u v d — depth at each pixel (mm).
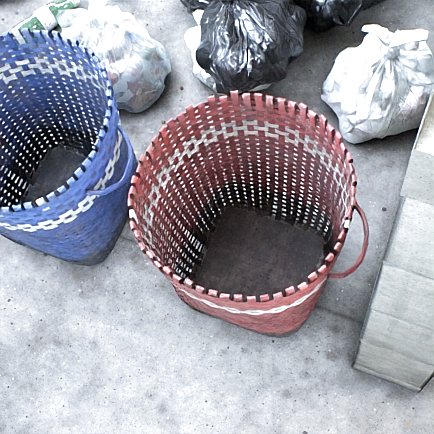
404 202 749
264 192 1651
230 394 1564
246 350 1596
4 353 1659
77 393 1605
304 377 1559
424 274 899
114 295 1681
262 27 1566
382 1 1752
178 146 1414
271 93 1835
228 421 1543
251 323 1430
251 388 1564
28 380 1629
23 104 1667
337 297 1617
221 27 1595
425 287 941
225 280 1658
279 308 1285
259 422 1535
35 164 1817
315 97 1816
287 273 1648
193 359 1603
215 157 1516
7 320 1689
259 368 1578
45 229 1443
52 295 1699
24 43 1502
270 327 1447
